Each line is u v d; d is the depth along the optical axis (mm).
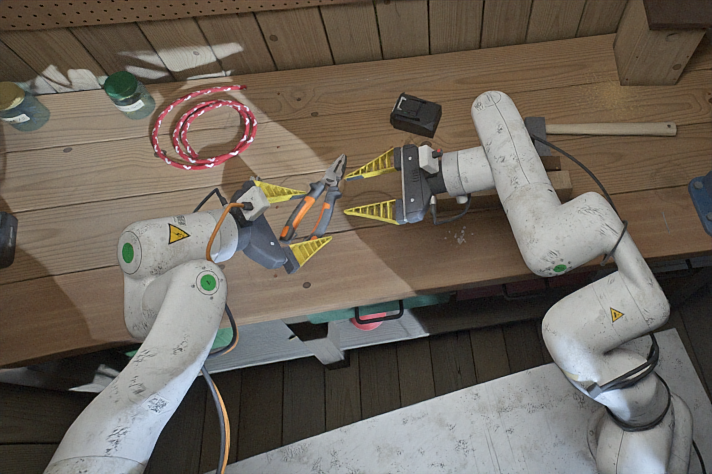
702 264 1452
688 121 1446
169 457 1834
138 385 651
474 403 1226
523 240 827
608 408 887
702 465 1040
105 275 1231
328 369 1937
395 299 1247
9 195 1324
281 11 1343
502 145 916
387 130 1421
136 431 648
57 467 619
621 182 1356
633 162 1384
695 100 1479
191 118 1420
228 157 1359
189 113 1429
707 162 1387
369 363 1968
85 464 616
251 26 1370
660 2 1291
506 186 901
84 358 1528
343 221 1296
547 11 1482
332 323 1687
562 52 1557
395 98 1472
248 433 1863
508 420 1212
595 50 1561
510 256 1259
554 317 808
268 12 1340
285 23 1378
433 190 985
